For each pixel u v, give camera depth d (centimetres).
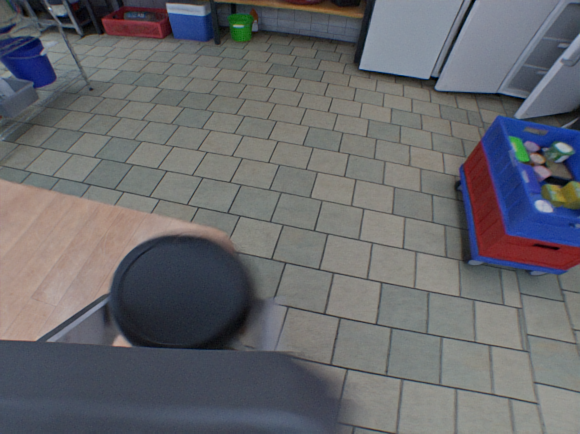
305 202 156.9
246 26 257.6
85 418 6.1
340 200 158.7
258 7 270.3
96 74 228.9
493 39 190.4
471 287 131.4
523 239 107.7
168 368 7.5
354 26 266.8
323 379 8.3
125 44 263.1
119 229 44.0
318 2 225.4
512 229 104.3
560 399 103.6
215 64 240.9
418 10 192.9
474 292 129.9
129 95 210.6
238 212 151.4
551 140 130.9
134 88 216.4
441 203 160.6
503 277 134.8
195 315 12.7
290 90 219.9
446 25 197.9
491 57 202.1
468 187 145.4
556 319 122.6
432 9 190.8
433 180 170.7
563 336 118.1
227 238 44.0
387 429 97.2
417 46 214.3
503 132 121.4
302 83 226.6
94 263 40.4
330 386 8.2
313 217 151.4
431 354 113.4
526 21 181.1
